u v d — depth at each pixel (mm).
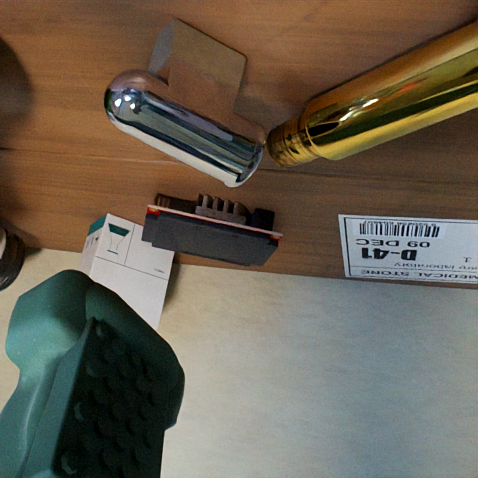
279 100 231
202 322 412
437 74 175
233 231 307
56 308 93
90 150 286
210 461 361
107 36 209
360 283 423
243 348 401
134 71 177
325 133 206
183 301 421
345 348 398
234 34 201
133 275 348
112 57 219
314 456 361
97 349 92
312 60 208
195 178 299
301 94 226
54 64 227
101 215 359
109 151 285
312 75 215
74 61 224
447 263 362
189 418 377
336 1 182
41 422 79
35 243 425
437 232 323
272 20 192
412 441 363
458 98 175
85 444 77
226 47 204
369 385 383
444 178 270
